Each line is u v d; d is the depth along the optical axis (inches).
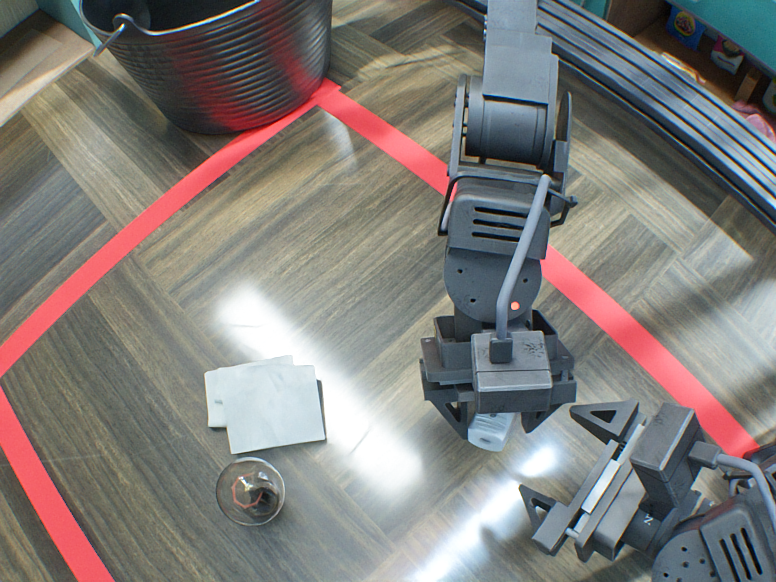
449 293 13.41
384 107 28.69
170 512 23.10
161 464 23.78
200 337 25.43
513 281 11.30
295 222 26.82
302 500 22.74
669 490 11.22
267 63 24.25
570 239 25.15
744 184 23.81
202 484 23.34
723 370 22.46
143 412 24.61
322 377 24.26
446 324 18.09
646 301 23.84
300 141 28.45
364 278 25.50
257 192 27.64
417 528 21.95
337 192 27.13
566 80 28.42
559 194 13.24
